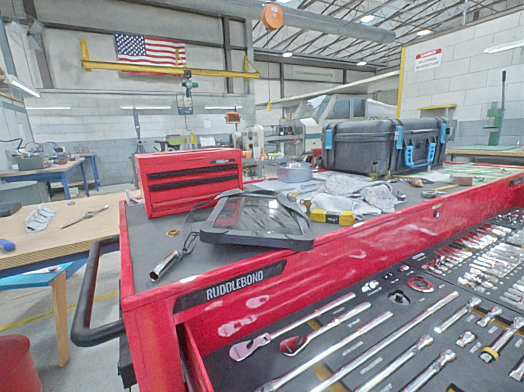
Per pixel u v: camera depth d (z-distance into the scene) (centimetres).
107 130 639.3
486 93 310.1
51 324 169.2
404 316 45.9
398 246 62.8
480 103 316.6
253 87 812.7
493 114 277.2
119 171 670.2
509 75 289.9
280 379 35.2
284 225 47.2
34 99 560.5
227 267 37.3
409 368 36.1
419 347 39.1
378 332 42.7
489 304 47.8
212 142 766.8
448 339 40.6
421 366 36.3
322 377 37.1
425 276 57.5
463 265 61.1
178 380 36.4
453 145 349.3
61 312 138.3
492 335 40.9
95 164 633.3
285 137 514.2
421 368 36.0
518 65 282.4
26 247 79.6
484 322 43.2
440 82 351.0
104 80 628.6
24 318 176.3
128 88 657.0
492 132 292.5
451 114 345.6
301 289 48.4
